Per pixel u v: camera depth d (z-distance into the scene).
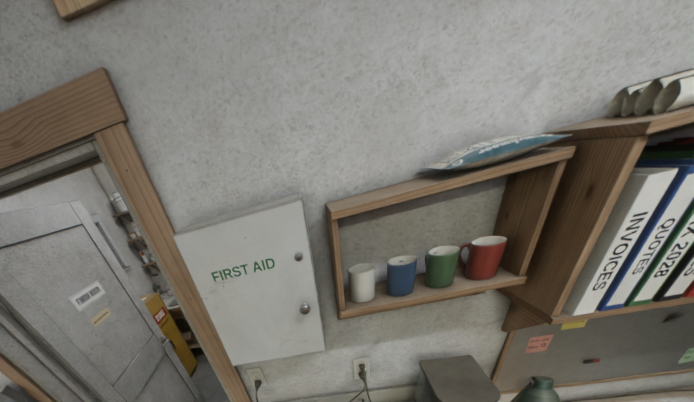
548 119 0.610
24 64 0.593
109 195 3.049
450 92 0.590
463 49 0.549
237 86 0.600
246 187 0.725
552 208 0.624
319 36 0.547
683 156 0.507
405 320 0.971
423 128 0.630
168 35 0.556
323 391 1.238
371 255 0.827
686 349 0.982
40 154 0.689
